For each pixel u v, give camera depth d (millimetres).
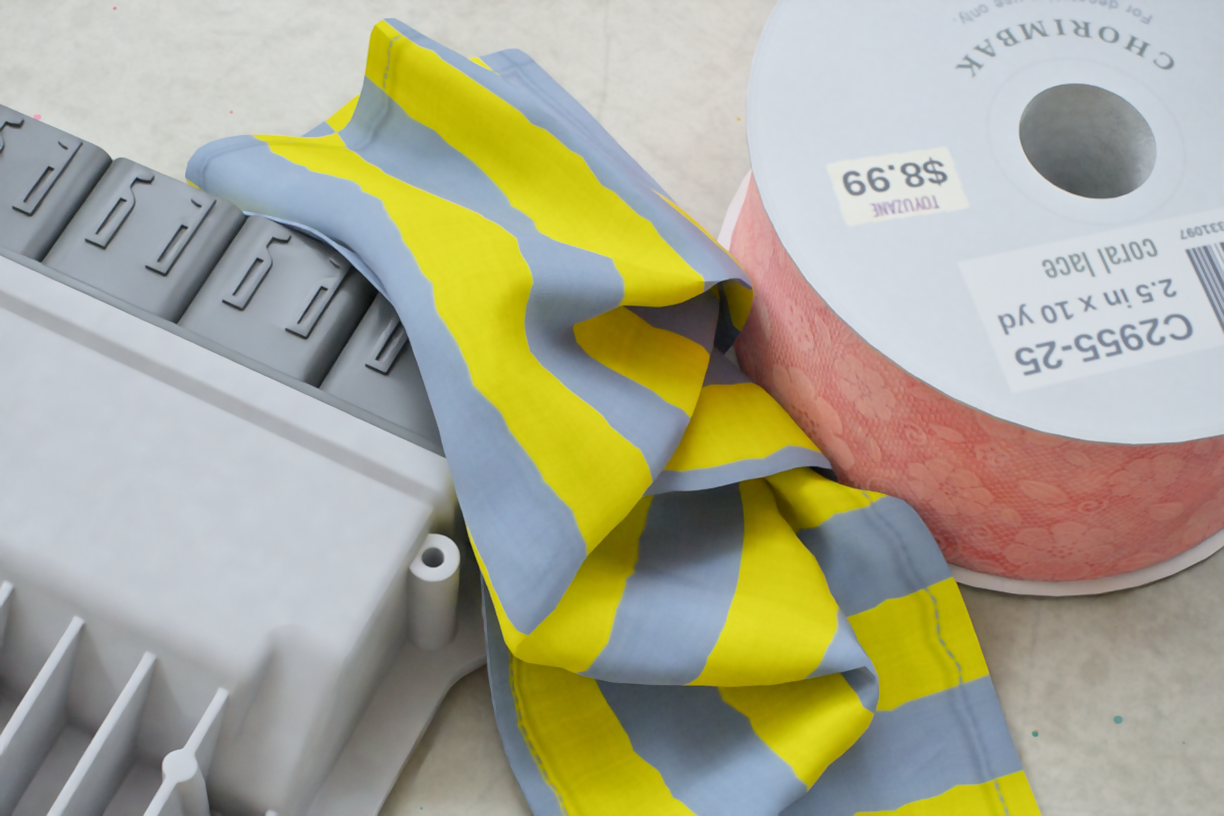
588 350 496
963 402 462
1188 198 484
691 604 482
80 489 473
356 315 495
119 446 478
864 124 488
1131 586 517
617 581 486
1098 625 515
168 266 495
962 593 517
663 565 499
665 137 565
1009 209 481
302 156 537
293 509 473
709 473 496
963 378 463
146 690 466
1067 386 464
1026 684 509
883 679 506
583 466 469
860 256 475
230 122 563
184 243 498
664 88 572
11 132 510
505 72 566
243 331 490
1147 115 493
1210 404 464
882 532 504
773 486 519
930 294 471
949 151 486
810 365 500
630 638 475
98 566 466
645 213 505
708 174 561
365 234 485
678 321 512
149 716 469
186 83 567
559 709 498
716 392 512
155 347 485
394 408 484
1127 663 512
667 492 514
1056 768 501
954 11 502
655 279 489
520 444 464
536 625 465
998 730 501
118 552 468
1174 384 465
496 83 523
